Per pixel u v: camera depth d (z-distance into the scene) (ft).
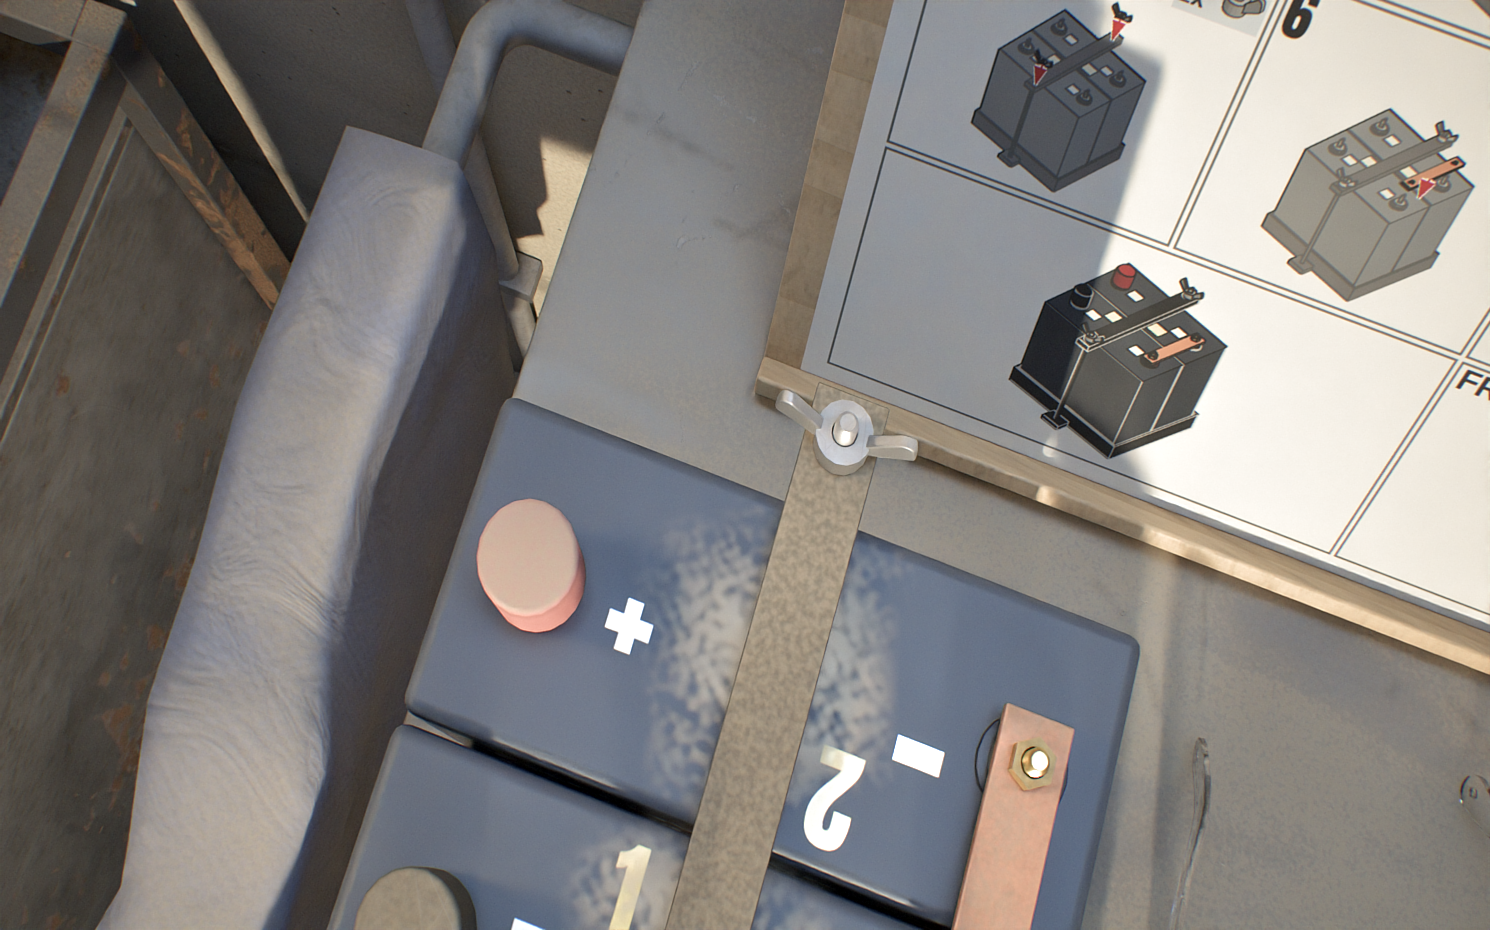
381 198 1.869
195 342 3.547
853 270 1.618
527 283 3.543
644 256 1.802
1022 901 1.090
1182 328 1.546
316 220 1.892
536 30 1.972
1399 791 1.685
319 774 1.702
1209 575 1.736
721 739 1.109
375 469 1.847
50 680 3.289
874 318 1.651
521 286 3.541
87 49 2.656
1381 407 1.538
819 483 1.158
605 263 1.798
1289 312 1.498
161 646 3.845
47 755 3.375
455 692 1.142
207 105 3.440
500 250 3.375
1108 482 1.705
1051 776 1.096
